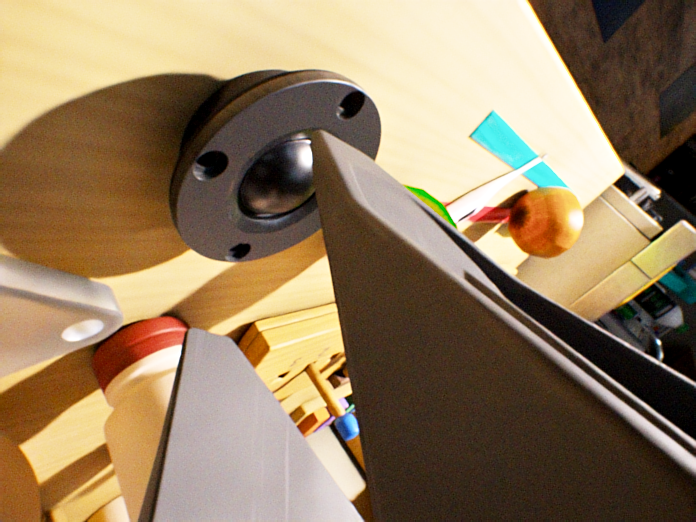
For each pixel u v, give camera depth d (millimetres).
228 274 178
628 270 544
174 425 95
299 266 211
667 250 520
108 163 106
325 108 107
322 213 61
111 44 86
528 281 618
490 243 411
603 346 66
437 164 212
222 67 104
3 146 89
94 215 115
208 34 95
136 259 139
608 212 555
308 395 466
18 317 62
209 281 174
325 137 74
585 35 1904
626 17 1979
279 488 100
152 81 96
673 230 515
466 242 74
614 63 2348
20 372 149
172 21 89
